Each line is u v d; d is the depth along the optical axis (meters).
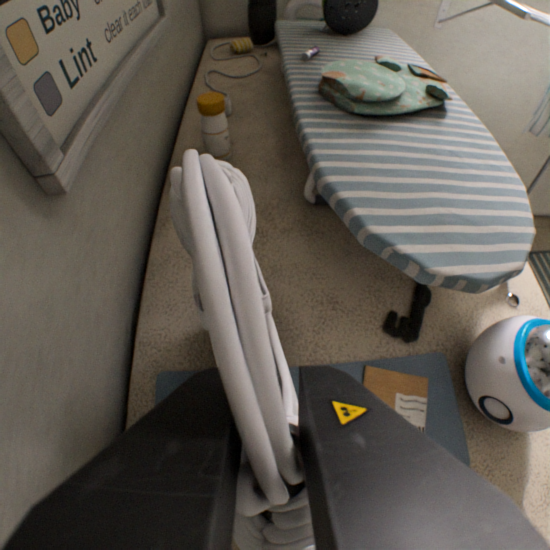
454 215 0.260
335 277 0.350
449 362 0.297
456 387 0.283
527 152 1.202
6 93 0.115
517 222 0.261
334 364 0.293
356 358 0.300
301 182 0.432
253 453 0.060
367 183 0.277
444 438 0.254
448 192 0.277
